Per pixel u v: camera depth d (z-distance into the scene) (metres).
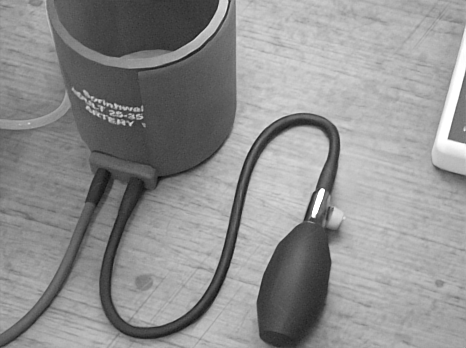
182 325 0.719
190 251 0.750
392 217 0.761
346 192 0.770
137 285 0.739
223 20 0.673
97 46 0.790
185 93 0.684
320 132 0.792
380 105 0.802
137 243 0.753
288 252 0.709
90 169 0.772
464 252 0.748
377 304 0.732
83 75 0.680
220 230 0.757
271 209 0.764
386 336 0.721
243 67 0.818
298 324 0.689
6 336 0.716
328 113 0.799
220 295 0.735
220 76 0.703
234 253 0.749
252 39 0.829
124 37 0.804
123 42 0.809
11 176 0.777
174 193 0.770
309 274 0.698
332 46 0.825
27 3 0.846
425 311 0.729
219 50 0.677
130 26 0.795
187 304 0.733
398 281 0.739
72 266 0.746
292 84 0.810
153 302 0.733
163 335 0.718
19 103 0.805
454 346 0.718
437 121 0.795
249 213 0.763
